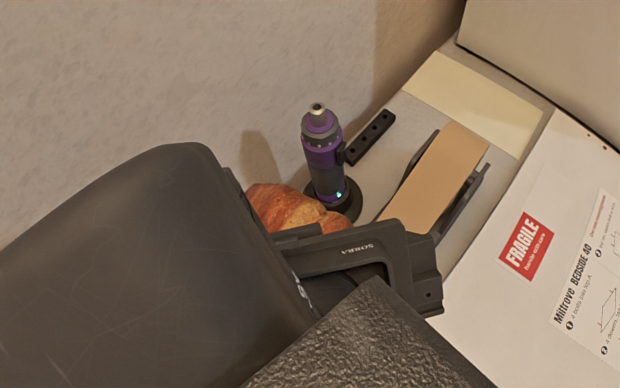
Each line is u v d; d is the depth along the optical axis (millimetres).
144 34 192
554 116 440
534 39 412
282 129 386
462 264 374
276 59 305
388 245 150
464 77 504
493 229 386
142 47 196
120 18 172
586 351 309
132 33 185
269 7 257
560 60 402
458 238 403
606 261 346
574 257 356
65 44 155
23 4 123
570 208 382
